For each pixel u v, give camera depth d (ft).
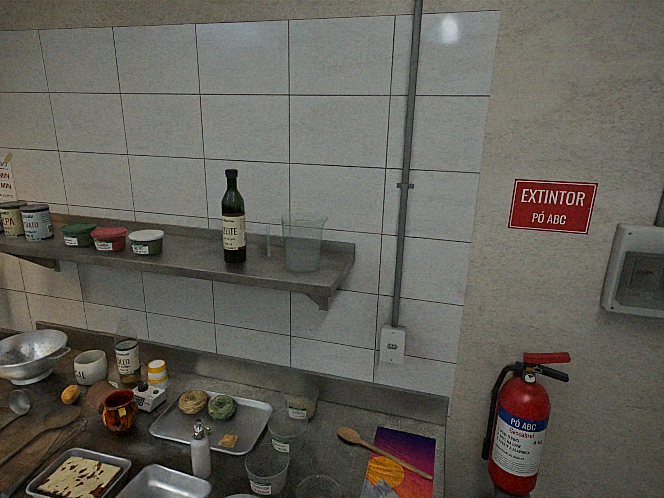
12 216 4.531
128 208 4.972
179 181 4.676
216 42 4.128
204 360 5.189
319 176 4.205
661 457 4.042
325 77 3.927
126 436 4.261
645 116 3.346
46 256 4.267
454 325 4.234
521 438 3.840
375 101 3.860
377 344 4.537
